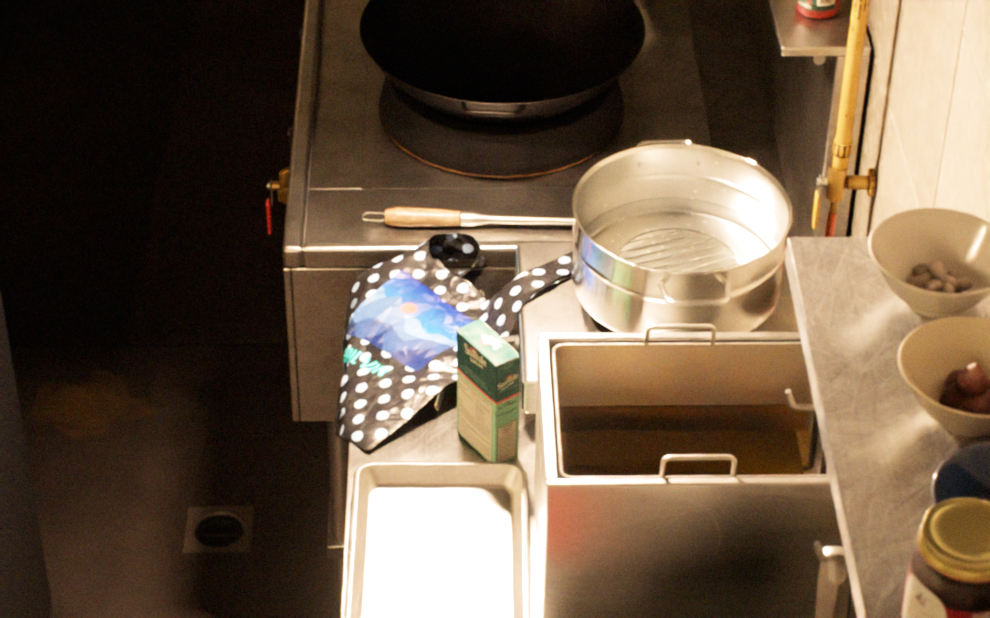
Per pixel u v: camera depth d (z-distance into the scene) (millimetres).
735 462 2474
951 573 1630
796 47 3035
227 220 4689
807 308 2059
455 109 3353
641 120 3564
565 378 2699
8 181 4792
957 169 2558
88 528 3958
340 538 3650
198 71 5145
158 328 4403
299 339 3332
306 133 3461
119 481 4055
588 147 3463
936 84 2664
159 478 4062
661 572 2556
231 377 4288
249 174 4823
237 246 4618
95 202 4735
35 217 4690
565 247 3125
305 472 4080
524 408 2930
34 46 5223
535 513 2820
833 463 1900
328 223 3335
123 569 3879
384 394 2972
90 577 3863
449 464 2846
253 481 4059
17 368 4302
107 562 3892
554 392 2610
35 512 3634
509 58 3630
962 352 1961
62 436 4149
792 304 3030
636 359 2683
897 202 2900
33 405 4217
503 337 2988
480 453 2899
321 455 4116
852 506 1851
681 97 3618
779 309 3021
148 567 3884
